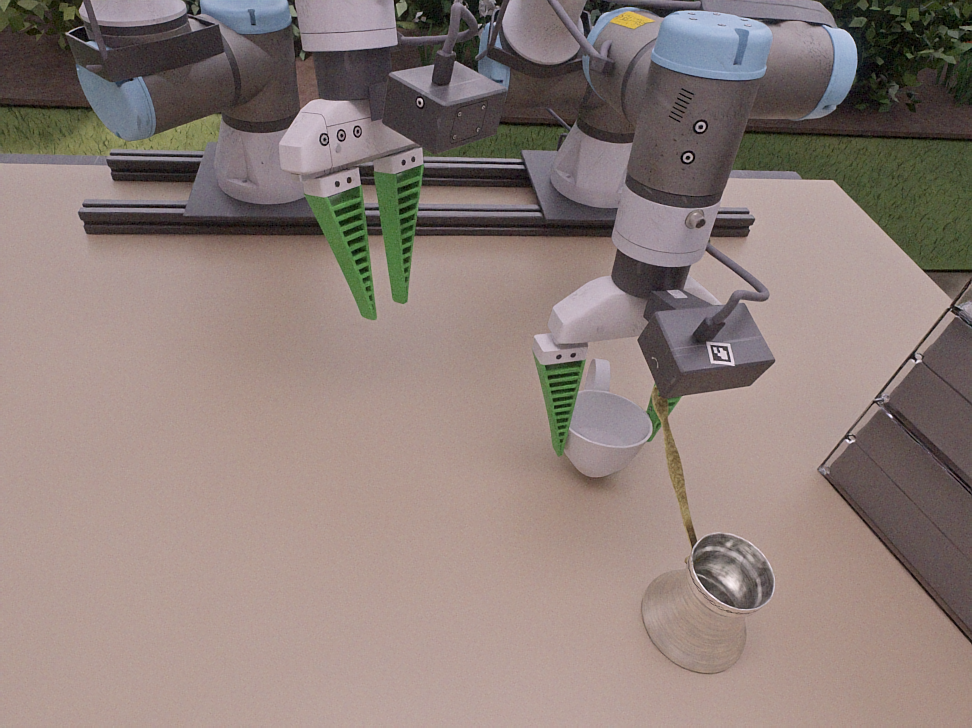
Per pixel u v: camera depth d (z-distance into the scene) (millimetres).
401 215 502
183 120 641
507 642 469
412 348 674
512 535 531
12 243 731
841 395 687
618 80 414
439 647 462
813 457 622
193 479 539
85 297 680
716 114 357
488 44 687
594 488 572
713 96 351
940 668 487
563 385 490
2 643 436
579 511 554
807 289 819
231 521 515
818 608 512
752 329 399
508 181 916
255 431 580
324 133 415
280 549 503
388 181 487
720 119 359
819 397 682
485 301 740
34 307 663
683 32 342
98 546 490
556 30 655
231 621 461
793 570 534
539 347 467
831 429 651
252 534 509
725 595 510
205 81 629
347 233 468
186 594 471
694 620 451
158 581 476
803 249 885
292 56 705
